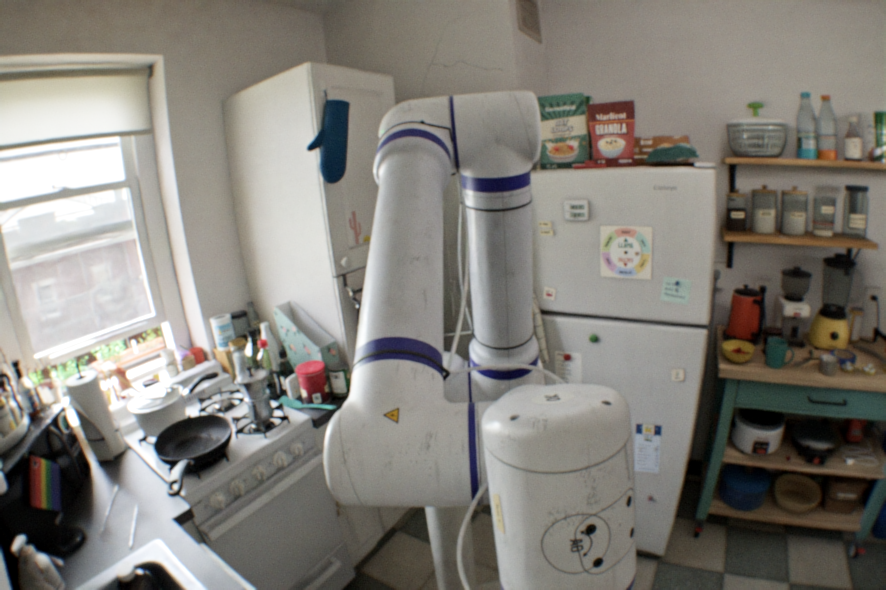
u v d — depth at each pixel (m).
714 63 1.547
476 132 0.701
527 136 0.700
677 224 1.202
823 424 1.416
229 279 1.785
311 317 1.663
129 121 1.435
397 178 0.612
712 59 1.546
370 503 0.370
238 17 1.652
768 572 1.344
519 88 1.672
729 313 1.627
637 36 1.688
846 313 1.357
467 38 1.696
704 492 1.601
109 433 1.143
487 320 0.884
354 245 1.600
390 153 0.657
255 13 1.722
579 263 1.408
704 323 1.229
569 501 0.226
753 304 1.529
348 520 1.633
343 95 1.473
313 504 1.417
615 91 1.821
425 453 0.358
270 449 1.262
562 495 0.227
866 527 1.194
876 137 1.129
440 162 0.670
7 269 1.116
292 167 1.502
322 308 1.611
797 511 1.401
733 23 1.445
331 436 0.375
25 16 0.919
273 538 1.260
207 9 1.516
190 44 1.487
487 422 0.267
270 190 1.604
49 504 0.783
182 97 1.502
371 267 0.522
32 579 0.572
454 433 0.365
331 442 0.371
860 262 1.401
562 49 1.889
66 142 1.227
